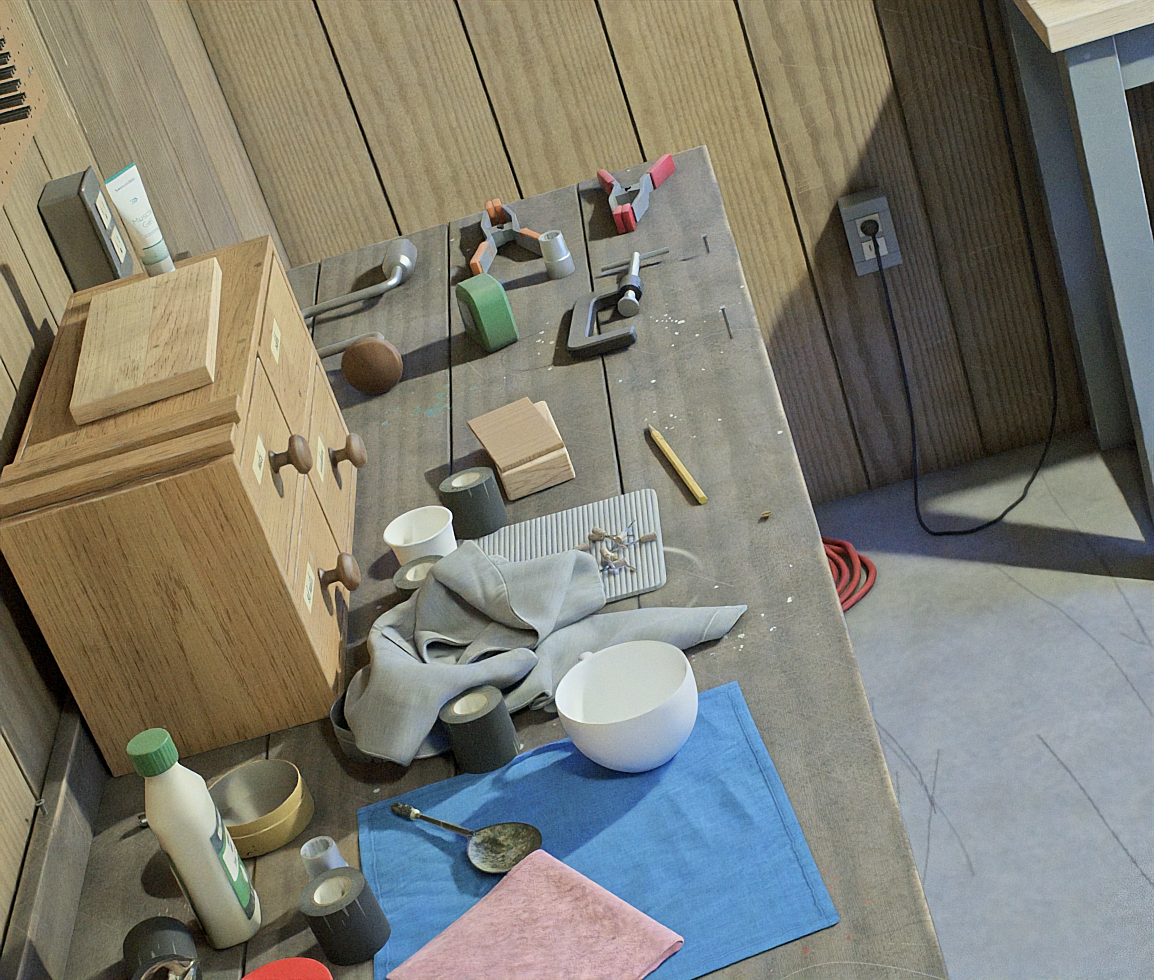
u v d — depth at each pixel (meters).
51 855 1.779
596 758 1.717
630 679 1.781
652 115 3.443
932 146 3.491
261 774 1.854
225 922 1.690
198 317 2.032
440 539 2.015
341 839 1.780
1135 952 2.719
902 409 3.704
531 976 1.565
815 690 1.765
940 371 3.675
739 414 2.173
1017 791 3.027
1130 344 3.127
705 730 1.760
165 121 2.978
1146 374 3.150
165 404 1.939
